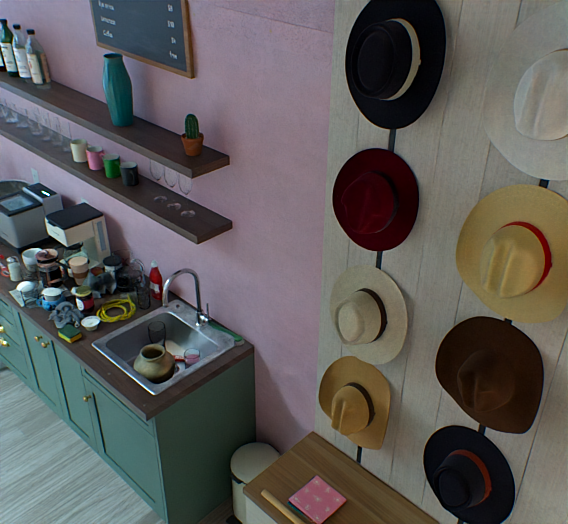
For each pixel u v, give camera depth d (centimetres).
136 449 303.9
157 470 292.9
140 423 285.3
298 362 284.0
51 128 362.5
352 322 221.6
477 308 199.8
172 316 324.6
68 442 372.5
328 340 258.9
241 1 221.2
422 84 176.9
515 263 168.3
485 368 192.5
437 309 211.4
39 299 324.6
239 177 261.2
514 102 153.4
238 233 277.2
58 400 357.6
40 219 368.8
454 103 177.6
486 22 163.0
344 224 215.7
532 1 153.8
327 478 271.6
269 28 216.8
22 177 419.9
